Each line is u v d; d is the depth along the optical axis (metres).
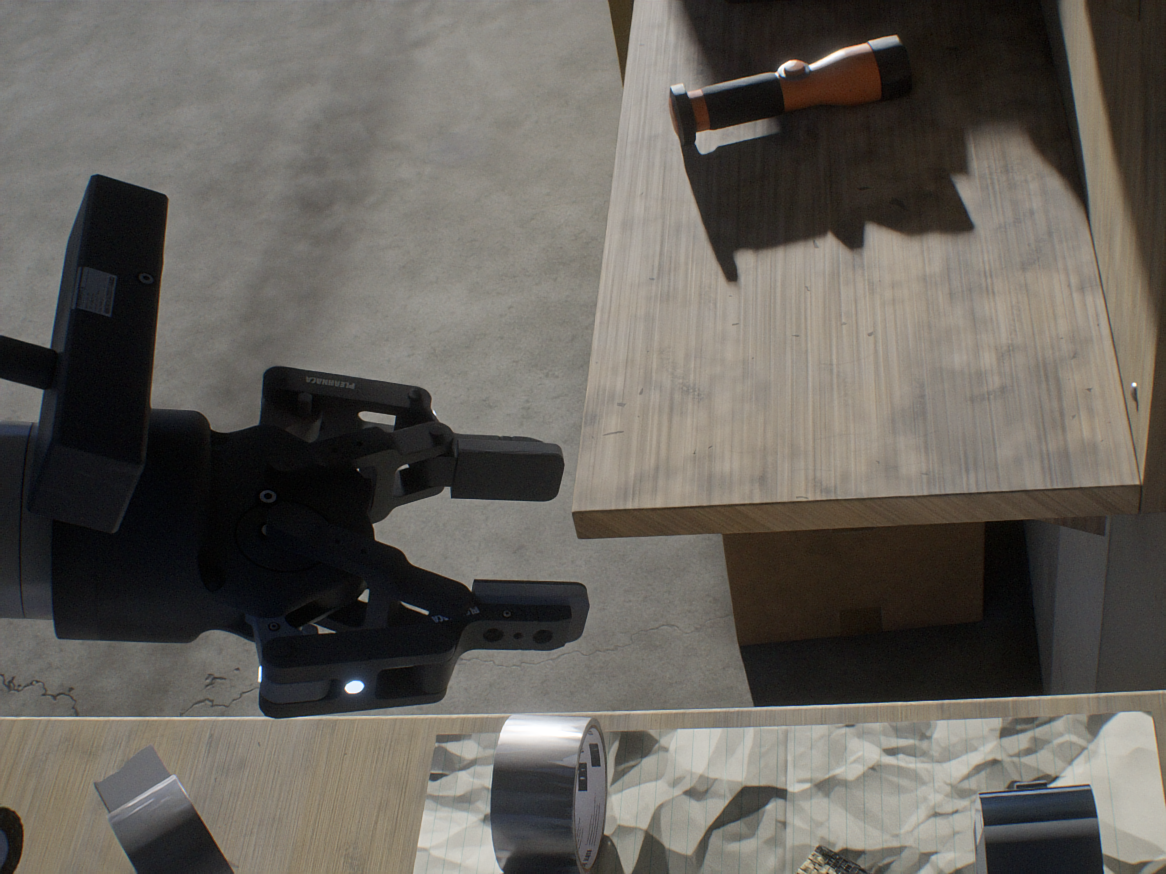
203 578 0.522
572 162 2.661
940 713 0.762
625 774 0.766
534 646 0.546
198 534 0.516
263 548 0.534
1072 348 0.939
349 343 2.435
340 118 2.861
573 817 0.688
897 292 0.995
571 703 1.925
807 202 1.068
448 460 0.588
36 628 2.136
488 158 2.705
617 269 1.050
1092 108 0.963
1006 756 0.739
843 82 1.108
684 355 0.985
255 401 2.379
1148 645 0.988
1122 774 0.722
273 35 3.105
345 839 0.765
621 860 0.735
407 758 0.792
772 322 0.994
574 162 2.660
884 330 0.974
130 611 0.519
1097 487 0.865
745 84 1.112
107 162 2.891
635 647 1.967
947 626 1.915
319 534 0.535
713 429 0.939
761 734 0.770
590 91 2.796
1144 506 0.871
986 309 0.973
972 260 1.005
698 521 0.908
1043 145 1.073
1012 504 0.878
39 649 2.109
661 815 0.748
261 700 0.513
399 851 0.756
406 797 0.777
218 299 2.559
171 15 3.233
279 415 0.590
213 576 0.524
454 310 2.449
